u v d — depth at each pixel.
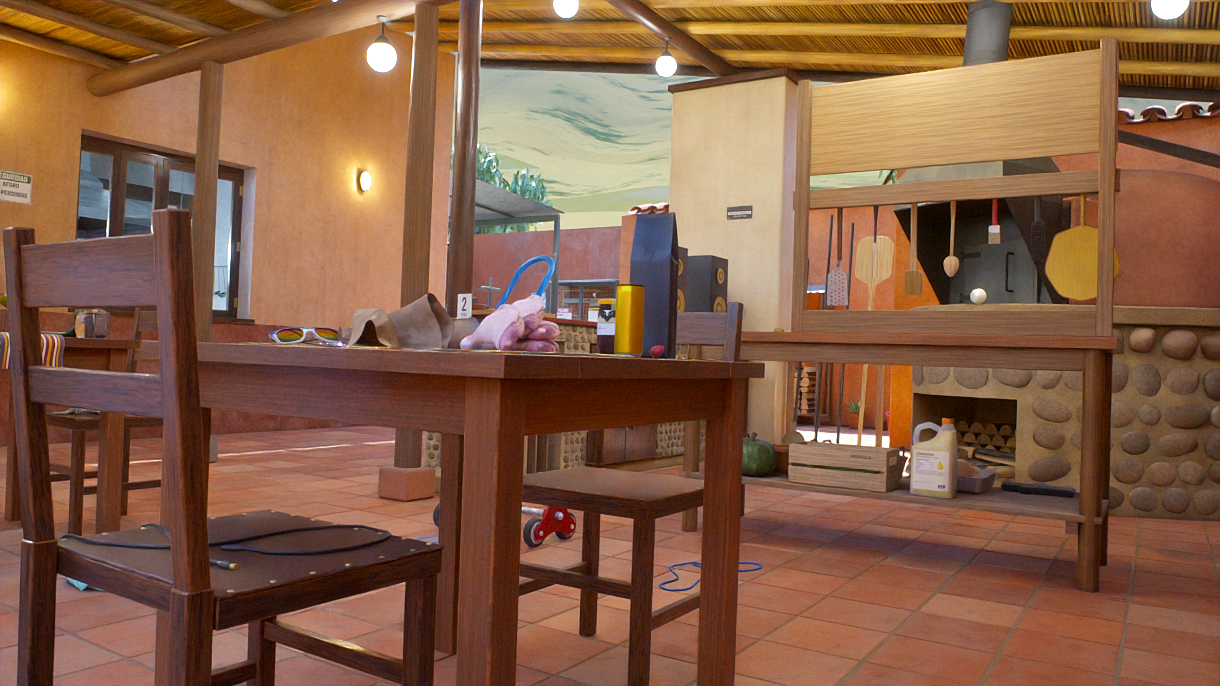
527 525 3.372
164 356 0.974
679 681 2.025
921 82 3.365
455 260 4.650
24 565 1.195
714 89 7.463
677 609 1.949
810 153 3.592
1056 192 3.094
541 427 1.256
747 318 7.221
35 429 1.188
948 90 3.309
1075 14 5.216
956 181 3.282
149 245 0.989
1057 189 3.092
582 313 13.587
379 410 1.293
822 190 3.566
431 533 3.579
